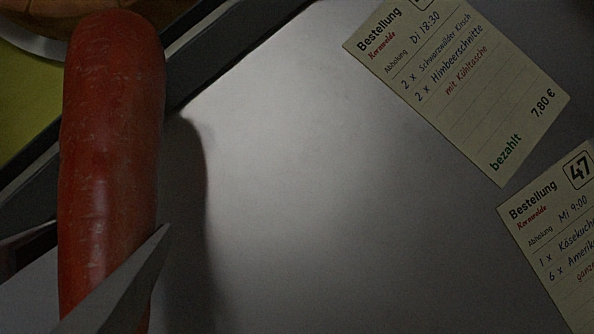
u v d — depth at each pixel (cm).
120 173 13.8
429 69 27.1
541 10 28.2
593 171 27.0
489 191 26.5
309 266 25.4
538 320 25.8
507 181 26.5
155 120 15.7
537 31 28.0
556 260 26.2
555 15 28.3
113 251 13.0
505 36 27.8
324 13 27.2
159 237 13.5
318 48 26.9
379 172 26.2
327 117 26.4
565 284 26.0
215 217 25.4
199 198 25.4
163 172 25.5
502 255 26.1
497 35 27.7
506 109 27.1
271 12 25.4
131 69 15.3
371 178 26.2
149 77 15.8
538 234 26.3
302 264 25.4
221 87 26.3
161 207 25.2
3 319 23.9
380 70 26.9
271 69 26.6
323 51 26.9
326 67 26.8
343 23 27.2
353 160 26.2
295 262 25.3
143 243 13.2
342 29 27.2
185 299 24.7
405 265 25.7
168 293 24.7
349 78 26.8
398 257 25.7
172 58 23.4
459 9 27.7
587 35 28.2
